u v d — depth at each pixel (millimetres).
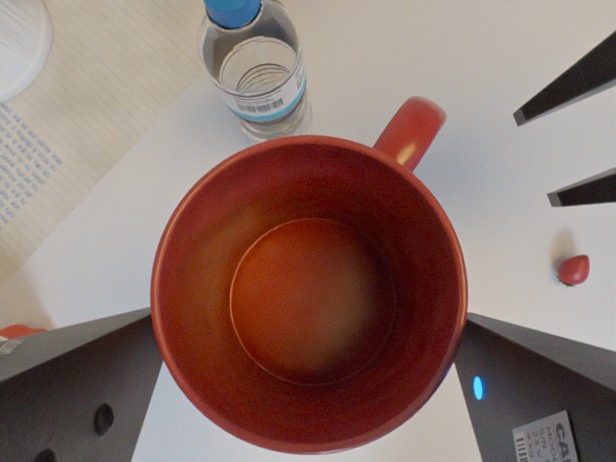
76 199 417
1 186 422
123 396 100
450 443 387
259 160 129
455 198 402
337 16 419
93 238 414
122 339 99
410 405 111
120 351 98
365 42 416
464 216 400
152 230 412
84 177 419
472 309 394
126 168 418
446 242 120
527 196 399
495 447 98
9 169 423
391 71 413
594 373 68
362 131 410
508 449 92
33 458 66
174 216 120
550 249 395
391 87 412
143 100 421
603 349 84
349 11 419
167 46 424
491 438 101
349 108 412
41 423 69
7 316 413
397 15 417
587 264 369
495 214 399
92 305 410
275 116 307
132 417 105
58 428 73
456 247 117
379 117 410
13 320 412
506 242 397
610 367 71
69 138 422
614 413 60
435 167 405
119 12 429
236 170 128
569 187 146
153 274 117
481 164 403
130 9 429
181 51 423
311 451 108
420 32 415
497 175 402
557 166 400
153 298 116
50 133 423
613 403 60
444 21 414
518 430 87
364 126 410
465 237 399
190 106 419
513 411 90
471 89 408
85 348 83
